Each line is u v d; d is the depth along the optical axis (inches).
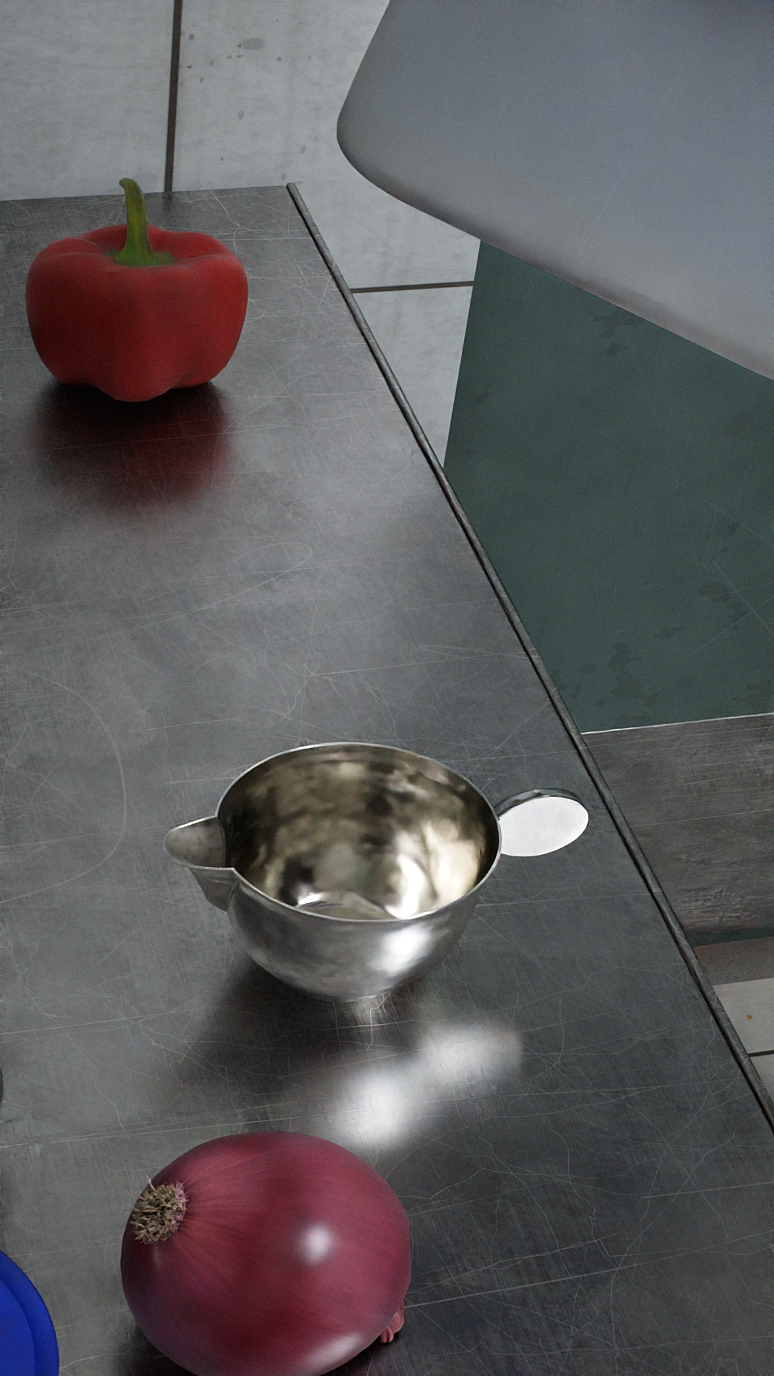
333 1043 32.21
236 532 39.93
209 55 46.14
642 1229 30.41
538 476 61.89
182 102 46.75
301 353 43.82
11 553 39.10
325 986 31.72
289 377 43.25
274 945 31.32
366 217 49.67
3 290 44.57
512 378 59.32
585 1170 31.01
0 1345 25.07
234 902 31.51
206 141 47.51
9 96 45.82
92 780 35.47
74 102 46.22
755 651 68.72
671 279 27.91
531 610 65.43
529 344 58.65
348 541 39.98
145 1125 31.00
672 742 70.75
